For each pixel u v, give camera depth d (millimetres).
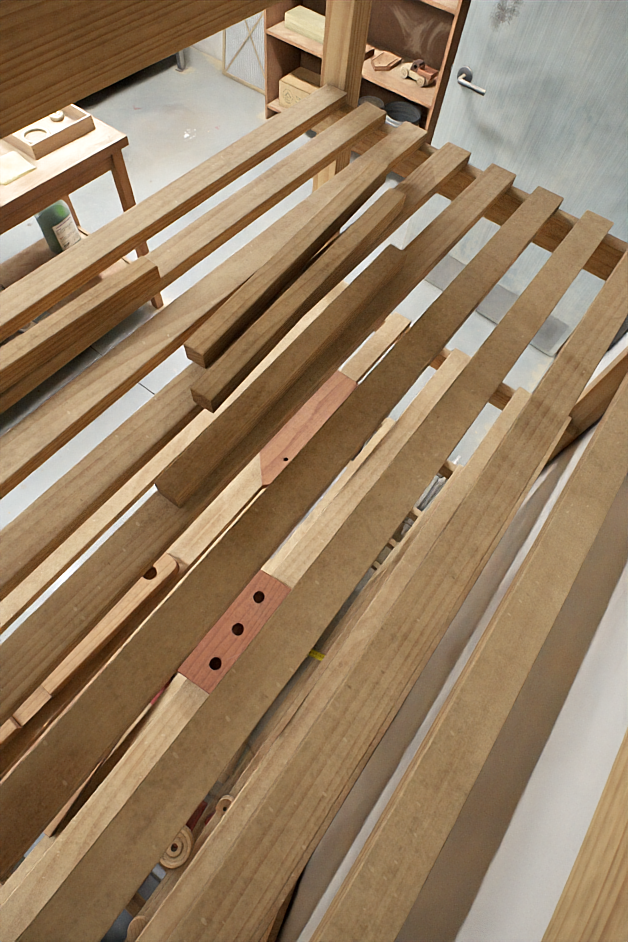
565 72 1673
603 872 153
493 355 413
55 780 257
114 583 306
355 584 317
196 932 233
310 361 385
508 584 593
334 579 317
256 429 364
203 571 314
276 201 500
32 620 293
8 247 2624
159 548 319
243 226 480
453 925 260
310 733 276
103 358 384
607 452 377
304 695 784
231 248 2736
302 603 309
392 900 244
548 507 658
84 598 301
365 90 3137
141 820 252
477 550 333
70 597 300
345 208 459
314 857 581
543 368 2494
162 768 263
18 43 303
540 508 695
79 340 392
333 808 489
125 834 249
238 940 233
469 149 2066
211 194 501
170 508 331
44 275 420
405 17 2702
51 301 418
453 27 2297
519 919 219
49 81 331
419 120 2912
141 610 563
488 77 1835
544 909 210
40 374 379
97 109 3265
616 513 429
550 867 224
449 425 378
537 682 357
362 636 567
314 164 518
